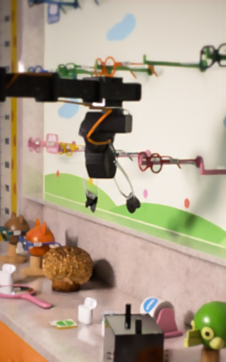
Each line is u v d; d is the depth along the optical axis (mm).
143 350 1294
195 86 1589
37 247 2093
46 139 2394
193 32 1584
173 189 1696
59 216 2336
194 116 1599
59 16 2239
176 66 1517
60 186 2312
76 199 2204
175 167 1682
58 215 2343
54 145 2161
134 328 1323
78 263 1929
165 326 1568
